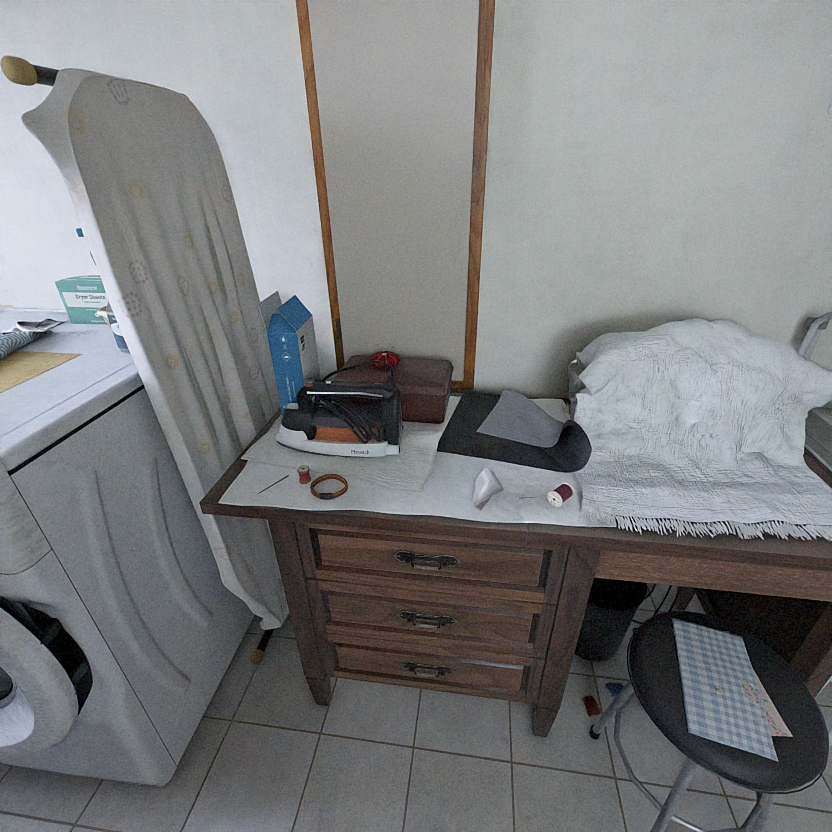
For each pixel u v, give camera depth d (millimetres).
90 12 1047
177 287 926
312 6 959
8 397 817
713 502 858
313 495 895
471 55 963
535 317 1254
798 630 976
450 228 1137
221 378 1091
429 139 1048
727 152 1015
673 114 994
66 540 774
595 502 862
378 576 952
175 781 1112
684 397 934
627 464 965
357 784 1101
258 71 1058
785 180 1026
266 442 1060
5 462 667
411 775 1116
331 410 1001
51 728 848
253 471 966
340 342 1352
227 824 1039
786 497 869
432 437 1034
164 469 1008
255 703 1267
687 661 896
